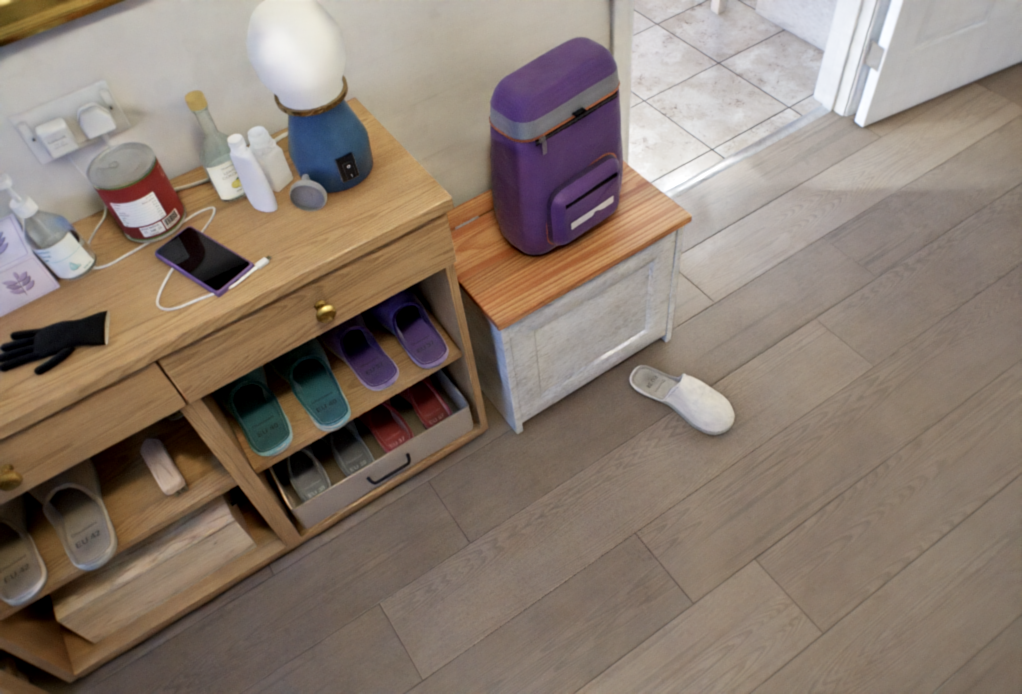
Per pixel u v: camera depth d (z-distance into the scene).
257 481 1.504
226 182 1.266
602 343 1.875
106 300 1.190
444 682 1.580
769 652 1.558
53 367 1.113
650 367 1.969
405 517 1.807
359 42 1.409
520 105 1.372
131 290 1.198
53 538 1.444
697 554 1.692
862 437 1.823
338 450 1.817
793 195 2.321
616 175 1.572
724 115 2.573
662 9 2.984
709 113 2.586
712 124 2.551
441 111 1.610
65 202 1.300
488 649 1.612
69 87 1.190
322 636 1.659
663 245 1.733
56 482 1.415
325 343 1.642
